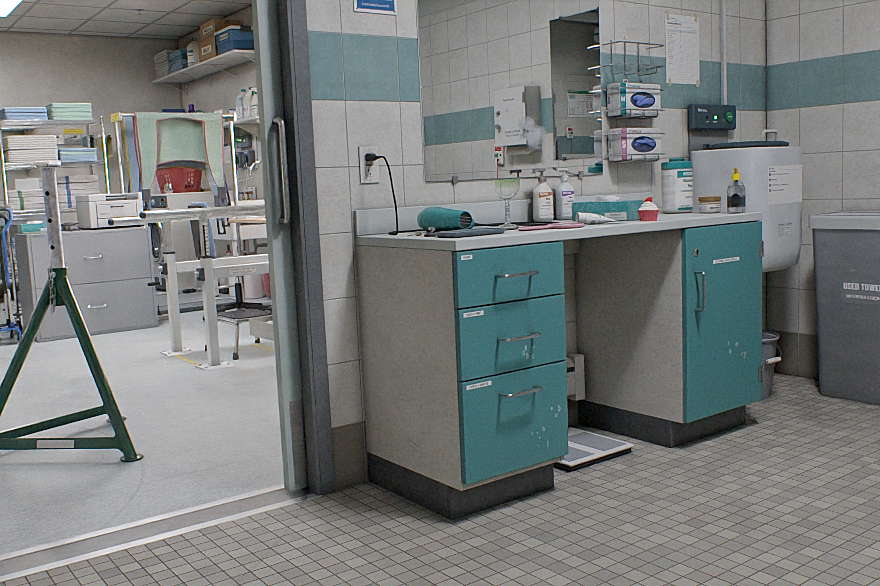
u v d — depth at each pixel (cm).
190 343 563.1
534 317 251.0
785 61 386.5
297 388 272.4
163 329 627.5
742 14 381.5
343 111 268.1
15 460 322.5
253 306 662.9
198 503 270.0
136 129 679.6
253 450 323.4
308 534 242.0
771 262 346.0
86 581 217.2
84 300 608.8
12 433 336.5
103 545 239.8
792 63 383.9
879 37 351.4
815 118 378.2
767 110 396.7
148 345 562.5
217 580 215.2
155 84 963.7
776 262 348.0
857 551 214.1
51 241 327.3
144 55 953.9
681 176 326.7
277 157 262.4
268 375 454.6
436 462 251.0
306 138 260.1
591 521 242.2
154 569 222.9
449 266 235.5
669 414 302.3
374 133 275.2
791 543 220.9
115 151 943.9
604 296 321.1
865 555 211.7
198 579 216.2
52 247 331.2
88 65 920.0
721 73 375.3
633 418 316.1
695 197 360.2
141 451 327.9
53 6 773.0
